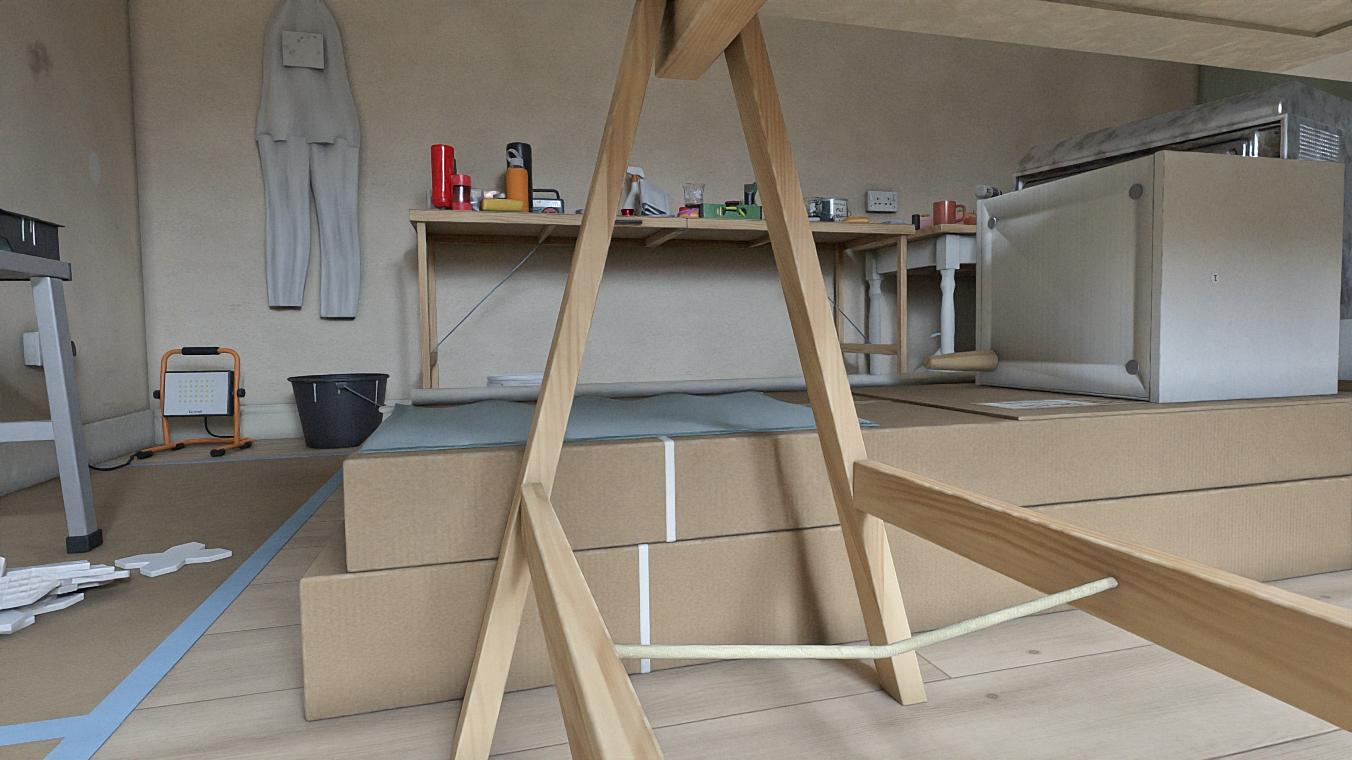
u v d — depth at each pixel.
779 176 0.643
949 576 0.880
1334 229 1.121
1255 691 0.723
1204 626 0.351
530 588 0.742
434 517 0.714
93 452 2.144
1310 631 0.306
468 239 2.789
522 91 2.861
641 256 3.024
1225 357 1.072
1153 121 2.053
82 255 2.151
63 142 2.068
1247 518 1.011
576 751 0.266
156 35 2.516
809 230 0.653
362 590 0.697
